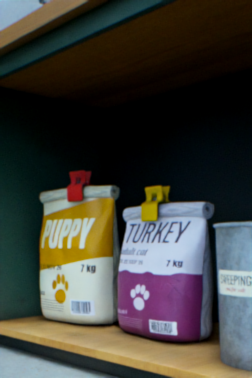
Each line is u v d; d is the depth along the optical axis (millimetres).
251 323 1009
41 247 1665
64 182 1813
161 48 1274
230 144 1522
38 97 1682
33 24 1158
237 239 980
